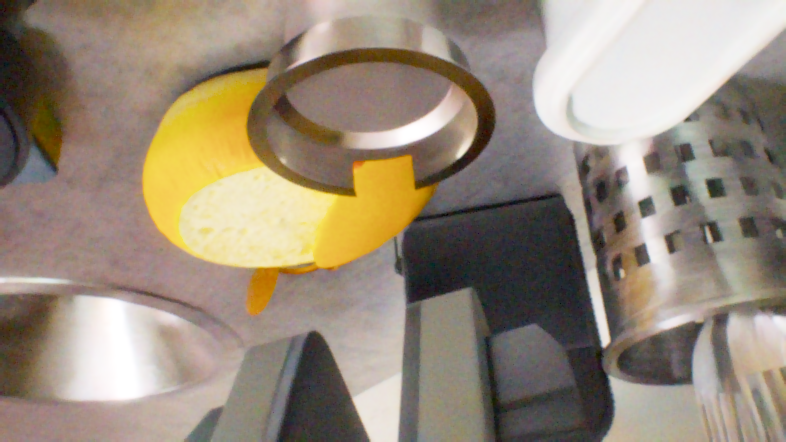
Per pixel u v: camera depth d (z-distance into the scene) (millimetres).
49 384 732
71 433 851
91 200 432
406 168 344
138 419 826
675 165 349
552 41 252
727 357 346
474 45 346
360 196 336
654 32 224
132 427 852
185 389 742
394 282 569
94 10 307
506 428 58
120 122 372
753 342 327
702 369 346
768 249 321
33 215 440
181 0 307
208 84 337
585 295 429
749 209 332
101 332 746
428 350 64
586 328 418
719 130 355
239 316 599
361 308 607
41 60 330
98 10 308
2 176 236
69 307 737
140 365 747
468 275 448
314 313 608
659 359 401
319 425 69
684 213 336
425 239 467
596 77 240
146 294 545
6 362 708
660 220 341
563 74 236
